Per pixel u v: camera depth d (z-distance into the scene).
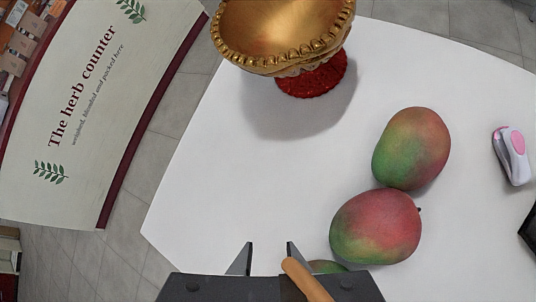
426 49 0.388
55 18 0.985
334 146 0.411
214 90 0.544
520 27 0.898
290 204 0.413
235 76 0.533
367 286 0.096
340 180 0.392
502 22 0.955
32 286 2.059
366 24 0.448
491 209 0.283
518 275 0.231
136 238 1.504
